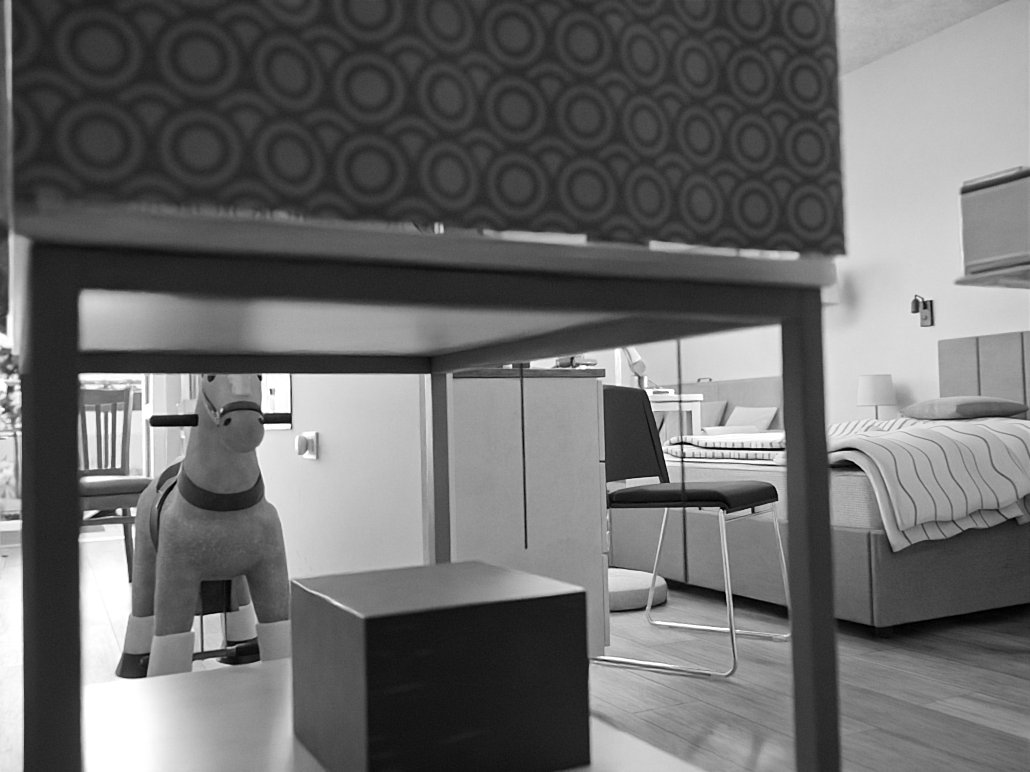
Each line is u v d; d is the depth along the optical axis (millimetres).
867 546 2799
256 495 2153
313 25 785
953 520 2863
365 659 1095
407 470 2181
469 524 2177
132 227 719
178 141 726
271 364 1821
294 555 3174
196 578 2114
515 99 872
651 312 953
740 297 1007
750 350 6437
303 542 3062
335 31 798
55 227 695
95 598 3908
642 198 923
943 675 2435
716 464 3555
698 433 4528
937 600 2869
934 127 5097
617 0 917
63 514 698
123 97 713
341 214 794
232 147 737
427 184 817
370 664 1097
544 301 895
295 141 767
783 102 1016
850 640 2837
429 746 1126
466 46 850
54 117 691
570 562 2289
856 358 5599
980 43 4844
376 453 2383
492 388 2217
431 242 838
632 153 918
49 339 699
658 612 3322
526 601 1195
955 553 2912
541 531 2258
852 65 5519
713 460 3676
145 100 719
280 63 761
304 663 1324
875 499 2853
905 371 5281
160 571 2100
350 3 805
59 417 699
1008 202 1468
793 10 1024
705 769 1829
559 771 1206
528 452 2252
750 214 993
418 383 2112
